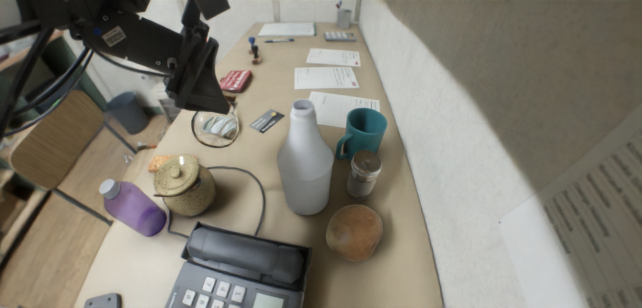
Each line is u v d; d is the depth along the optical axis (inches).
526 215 6.34
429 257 12.58
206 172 13.85
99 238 38.11
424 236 13.56
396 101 21.88
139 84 58.39
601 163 3.79
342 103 23.28
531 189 6.27
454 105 11.58
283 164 11.11
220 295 9.74
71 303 28.17
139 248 12.26
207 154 18.12
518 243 6.53
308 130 9.59
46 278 29.98
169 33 8.30
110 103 55.27
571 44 4.46
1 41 2.91
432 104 14.28
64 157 19.48
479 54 9.06
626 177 3.12
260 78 26.87
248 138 19.49
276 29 39.90
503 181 7.73
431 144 14.45
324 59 30.82
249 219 14.29
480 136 9.34
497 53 7.84
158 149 18.42
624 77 3.09
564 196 4.89
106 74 54.47
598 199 3.81
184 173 12.69
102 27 6.10
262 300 9.55
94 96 59.63
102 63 51.31
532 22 5.78
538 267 5.46
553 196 5.29
